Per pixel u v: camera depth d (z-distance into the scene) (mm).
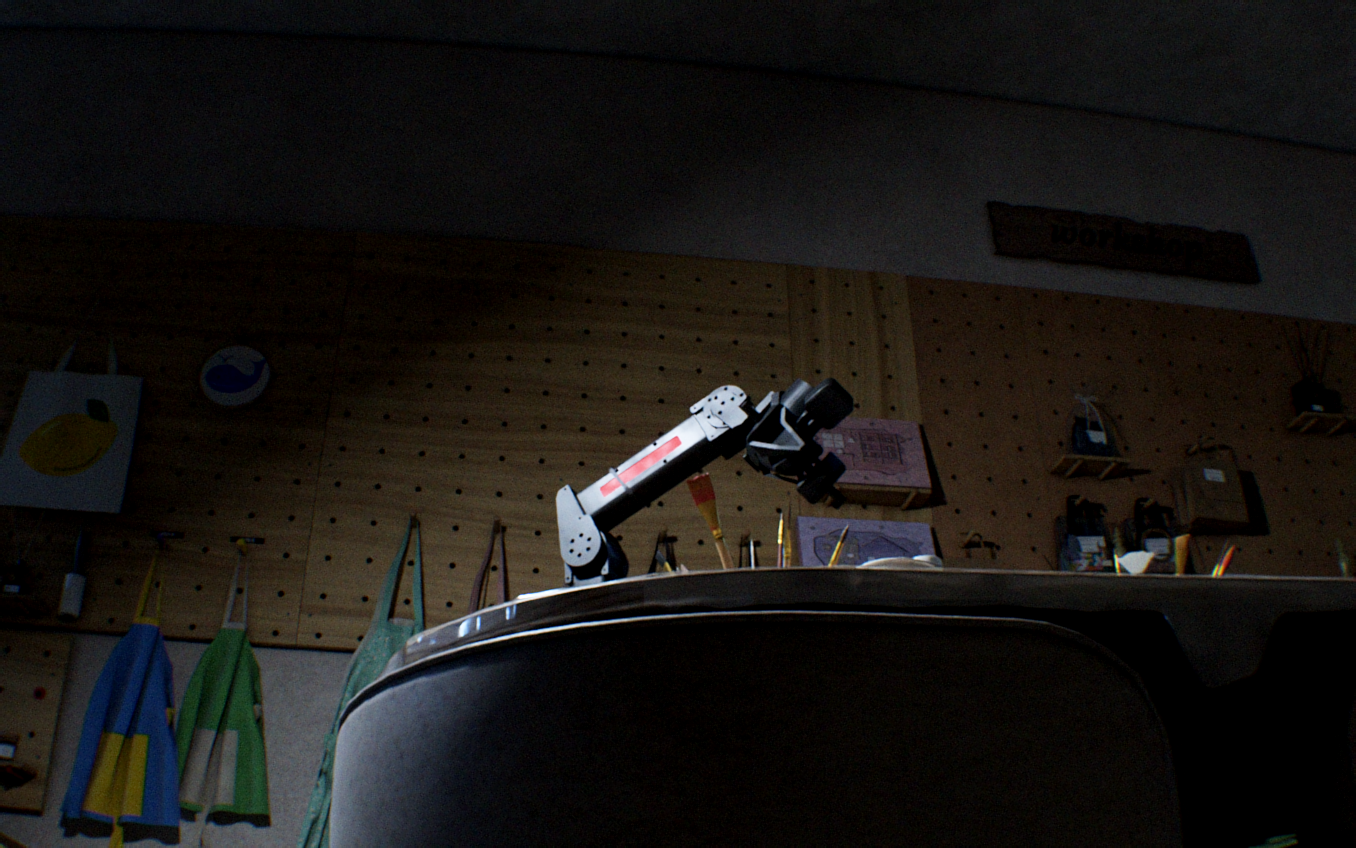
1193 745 990
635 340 3498
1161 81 4094
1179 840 617
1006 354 3639
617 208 3760
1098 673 646
